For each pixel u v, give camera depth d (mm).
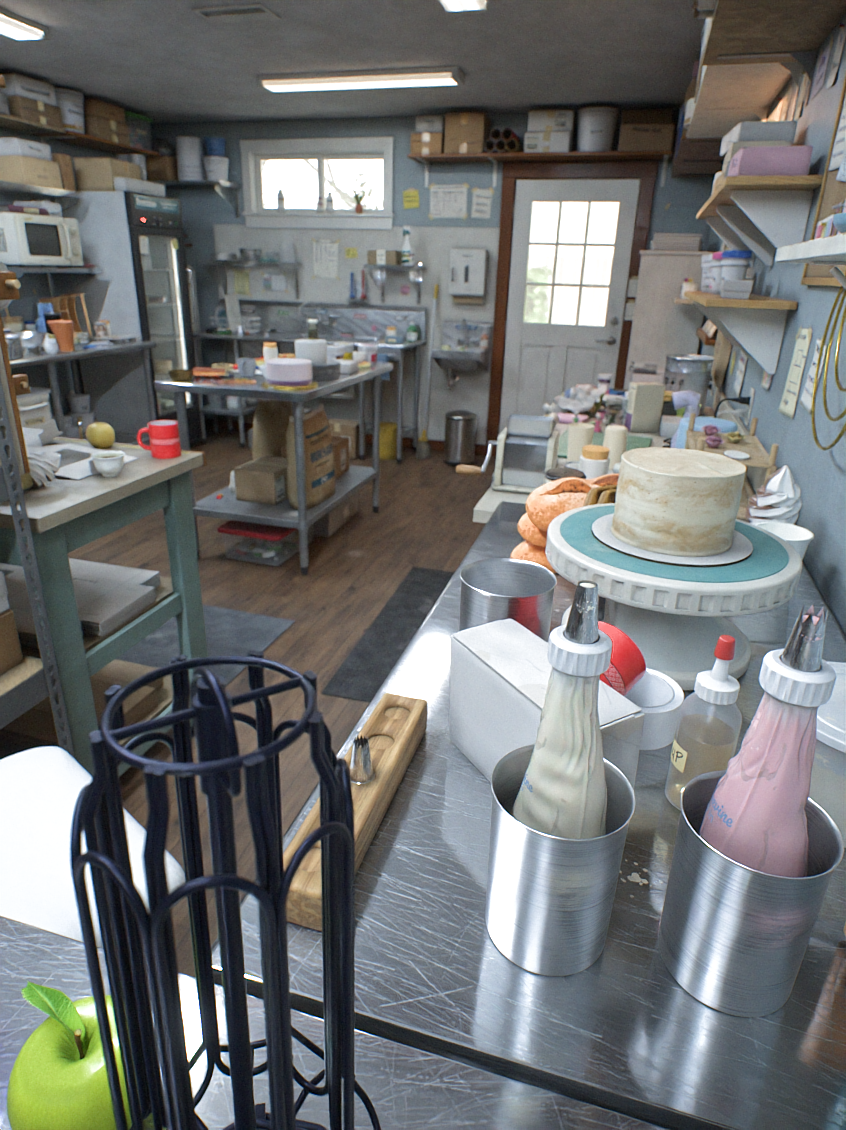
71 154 4965
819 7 1649
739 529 977
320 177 5499
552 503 1164
